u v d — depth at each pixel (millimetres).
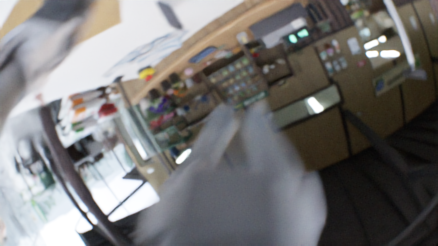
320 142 2916
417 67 1277
